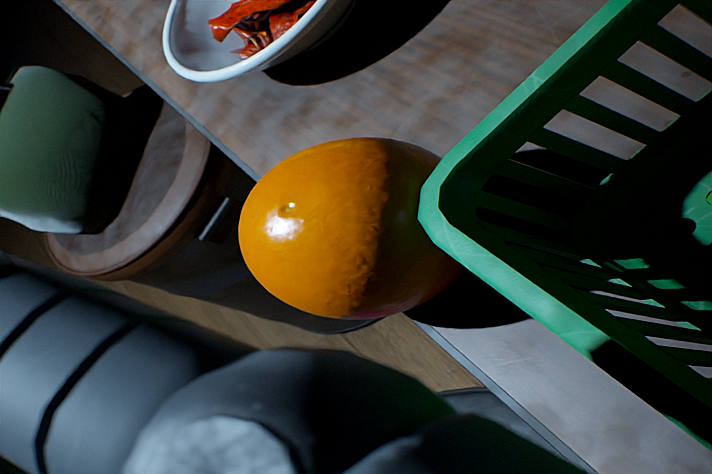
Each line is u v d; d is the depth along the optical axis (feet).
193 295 3.681
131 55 1.706
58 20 8.308
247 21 1.297
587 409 0.790
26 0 9.156
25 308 0.272
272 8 1.234
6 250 7.366
